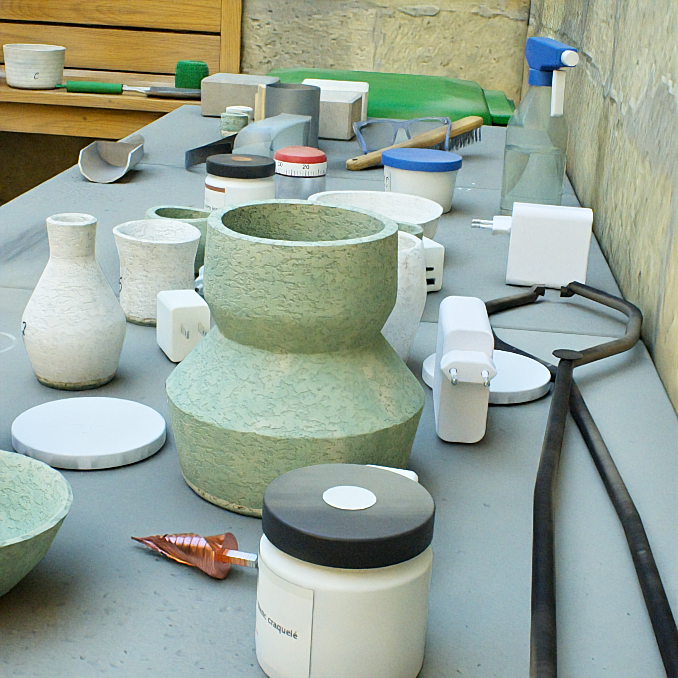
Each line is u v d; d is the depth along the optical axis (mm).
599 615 558
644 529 645
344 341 621
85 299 774
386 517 476
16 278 1034
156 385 809
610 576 594
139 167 1552
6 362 835
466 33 2949
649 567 582
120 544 597
